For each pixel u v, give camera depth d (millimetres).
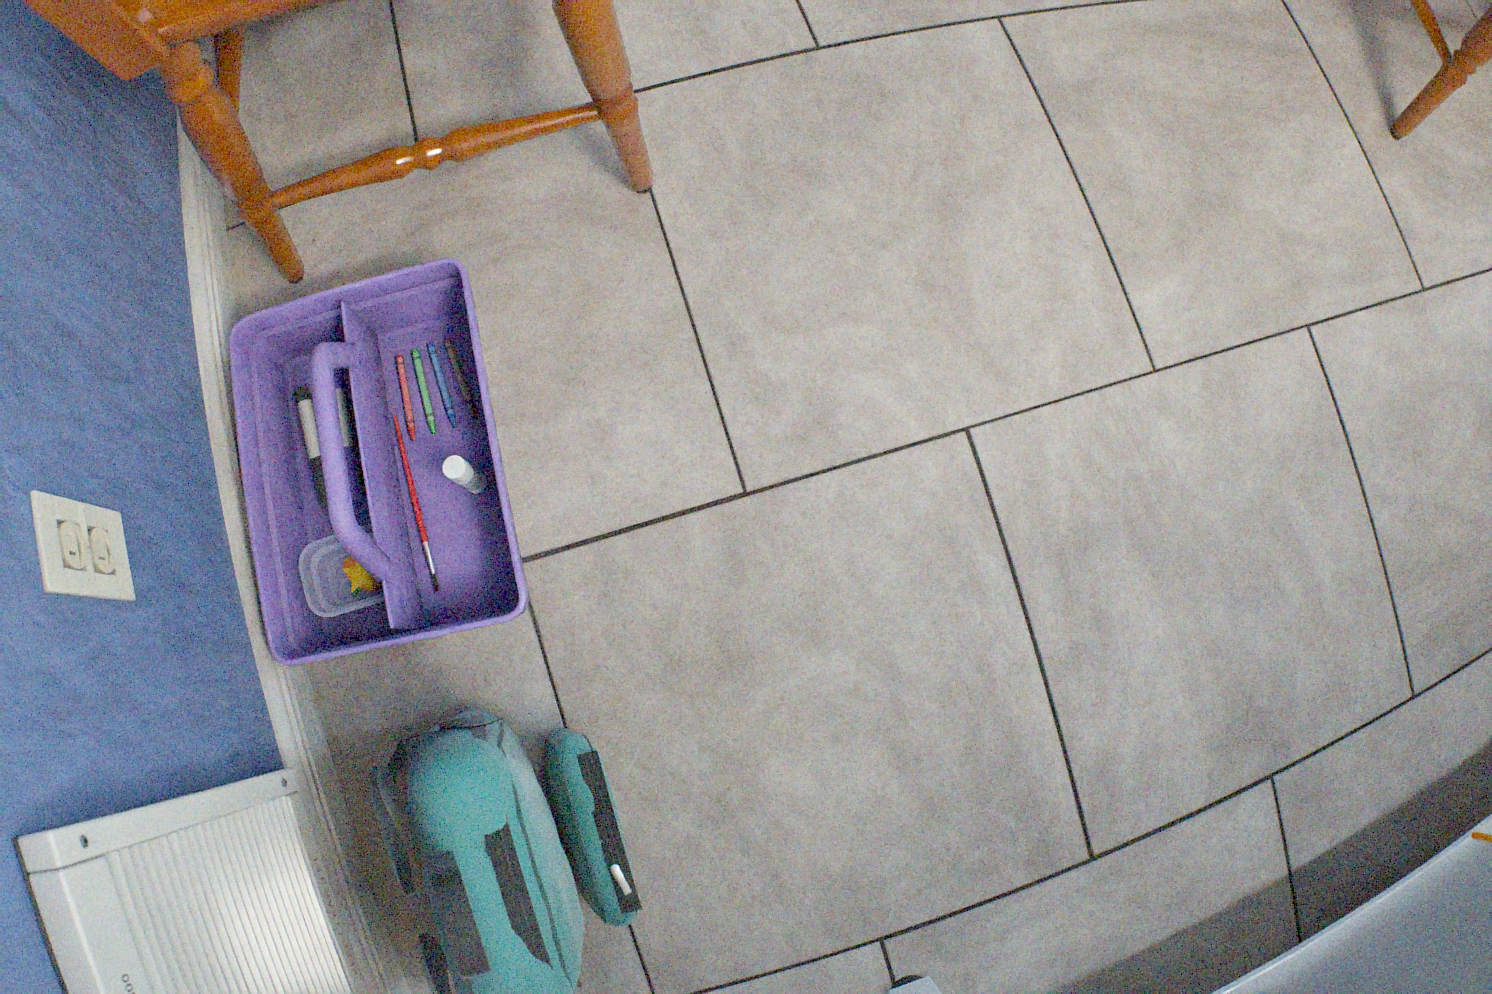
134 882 487
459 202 999
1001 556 945
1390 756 910
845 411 966
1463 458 960
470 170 1004
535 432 963
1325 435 964
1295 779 908
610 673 929
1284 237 998
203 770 677
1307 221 1002
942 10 1036
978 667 930
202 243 928
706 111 1014
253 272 989
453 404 964
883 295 983
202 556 791
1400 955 656
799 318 979
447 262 874
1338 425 965
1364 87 1034
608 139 1009
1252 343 979
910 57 1025
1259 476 957
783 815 910
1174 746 916
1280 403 969
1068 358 974
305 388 952
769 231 993
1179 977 879
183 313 867
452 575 940
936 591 941
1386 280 993
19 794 444
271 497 883
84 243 681
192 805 589
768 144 1008
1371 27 1051
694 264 988
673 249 990
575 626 936
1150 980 879
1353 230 1001
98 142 727
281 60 1030
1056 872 900
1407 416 967
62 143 658
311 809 834
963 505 953
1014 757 917
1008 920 892
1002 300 983
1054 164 1007
